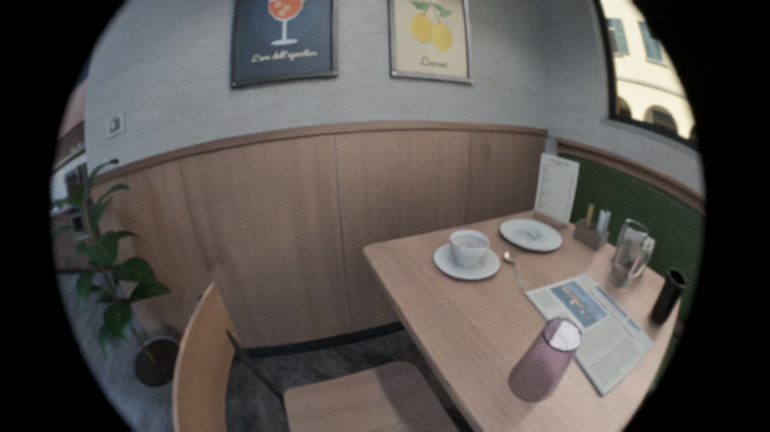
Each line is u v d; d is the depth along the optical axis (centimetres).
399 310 44.6
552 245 58.6
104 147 54.5
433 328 39.6
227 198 82.0
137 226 70.5
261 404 83.3
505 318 39.6
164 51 54.3
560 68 98.3
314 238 98.1
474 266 54.6
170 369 63.5
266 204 87.7
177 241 79.3
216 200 80.7
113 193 61.7
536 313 39.3
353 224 101.3
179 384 19.7
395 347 120.5
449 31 85.1
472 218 120.2
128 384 60.5
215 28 59.4
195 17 54.0
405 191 103.7
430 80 91.5
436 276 53.2
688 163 36.7
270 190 86.5
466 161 108.2
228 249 87.9
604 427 12.9
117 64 44.7
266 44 68.2
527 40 97.4
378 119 91.0
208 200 79.6
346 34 76.0
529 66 103.0
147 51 50.5
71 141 117.9
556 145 116.5
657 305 24.7
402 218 107.4
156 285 70.9
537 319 37.8
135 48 46.8
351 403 52.0
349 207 98.4
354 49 79.0
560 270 50.2
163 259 78.8
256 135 77.5
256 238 90.4
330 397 53.4
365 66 82.5
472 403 25.5
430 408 49.6
